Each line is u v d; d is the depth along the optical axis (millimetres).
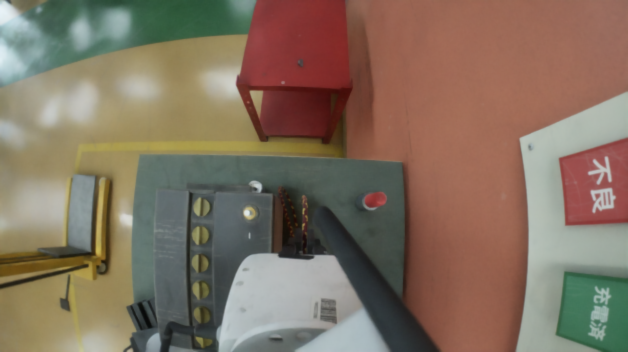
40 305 919
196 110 1320
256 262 164
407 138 531
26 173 1081
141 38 1379
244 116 1340
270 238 280
